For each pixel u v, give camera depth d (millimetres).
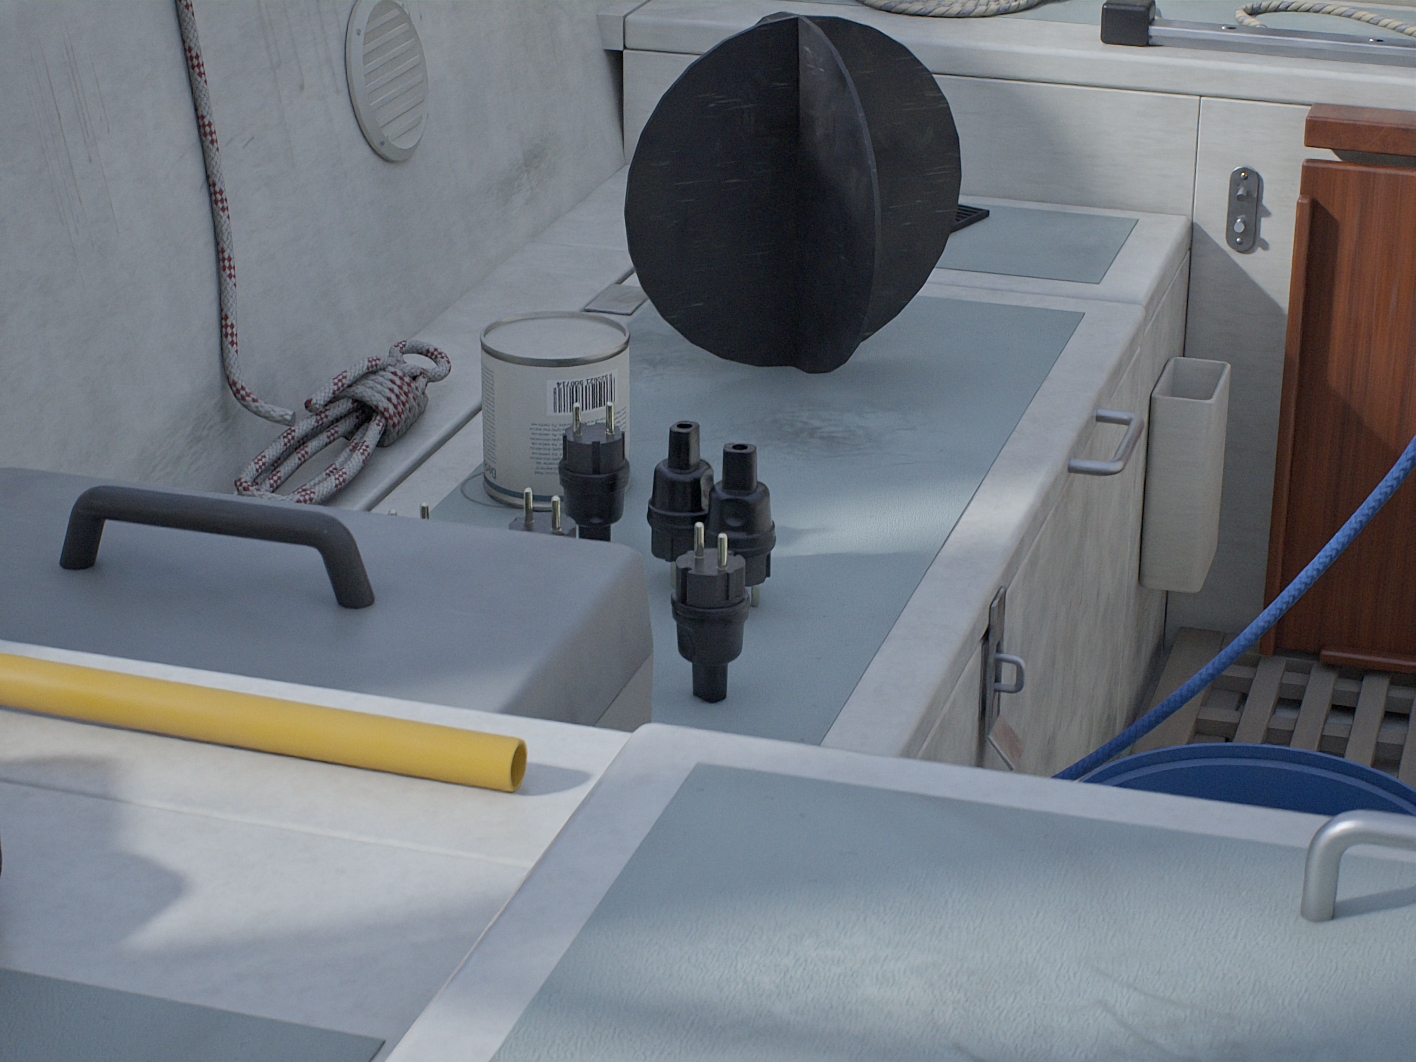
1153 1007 808
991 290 2235
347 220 2038
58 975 910
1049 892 867
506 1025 800
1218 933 845
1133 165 2426
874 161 1905
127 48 1759
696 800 919
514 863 981
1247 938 842
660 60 2514
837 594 1708
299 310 1962
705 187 1989
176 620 1263
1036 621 1913
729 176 1993
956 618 1681
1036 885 871
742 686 1595
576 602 1283
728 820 907
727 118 1977
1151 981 821
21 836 992
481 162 2263
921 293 2227
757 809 914
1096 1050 788
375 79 2079
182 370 1793
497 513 1818
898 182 2047
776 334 2052
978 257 2308
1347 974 824
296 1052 869
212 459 1823
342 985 907
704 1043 791
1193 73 2382
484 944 841
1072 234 2367
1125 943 840
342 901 955
